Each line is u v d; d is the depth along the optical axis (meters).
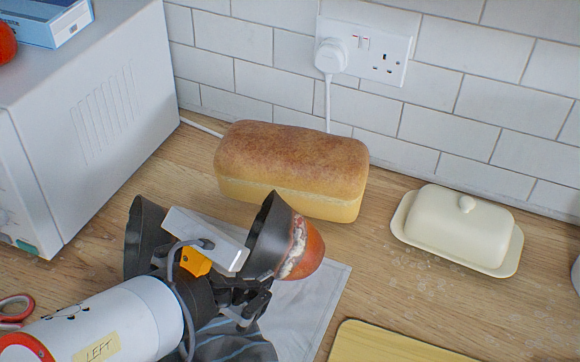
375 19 0.769
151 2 0.797
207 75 0.970
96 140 0.765
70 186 0.742
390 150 0.910
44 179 0.689
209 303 0.536
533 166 0.818
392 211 0.857
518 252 0.783
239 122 0.823
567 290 0.756
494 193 0.876
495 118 0.792
